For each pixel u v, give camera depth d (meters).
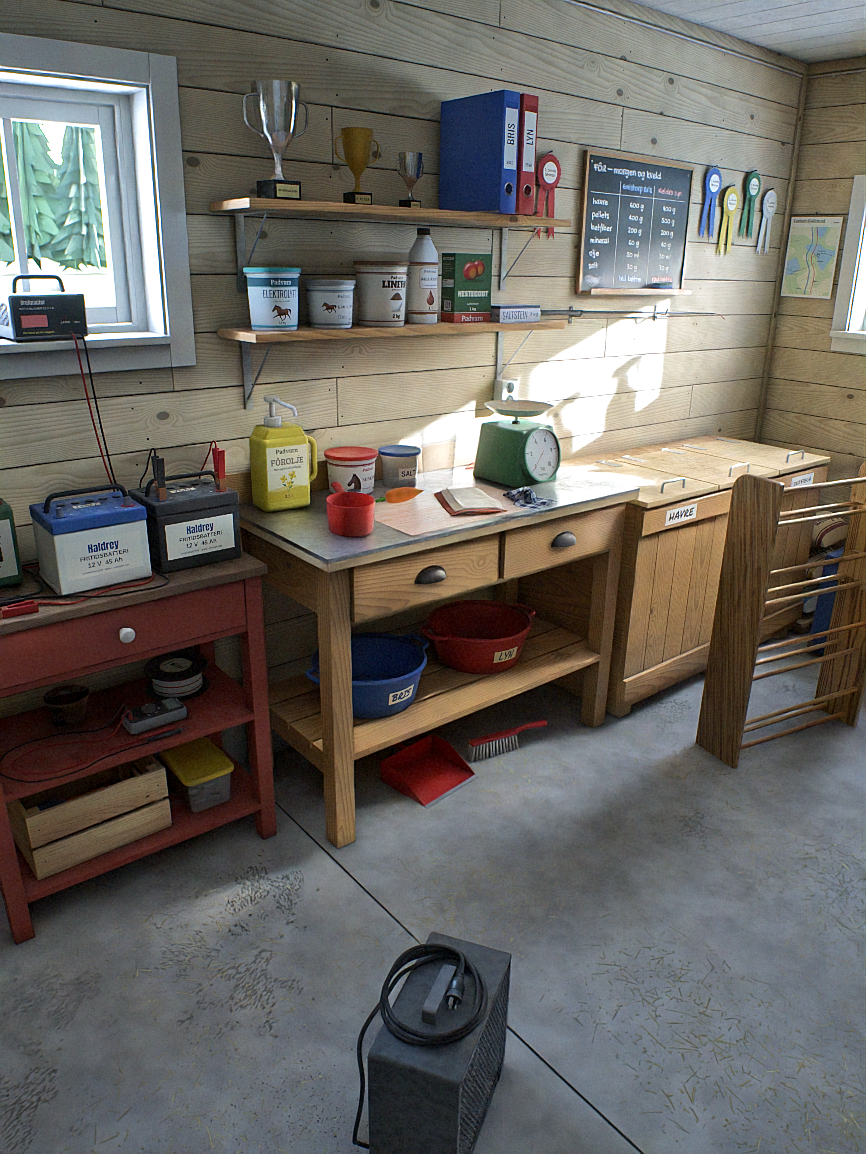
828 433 3.756
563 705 3.027
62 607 1.759
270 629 2.556
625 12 2.731
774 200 3.549
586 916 2.037
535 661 2.727
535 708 3.003
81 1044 1.658
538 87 2.615
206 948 1.914
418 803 2.461
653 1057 1.661
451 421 2.779
